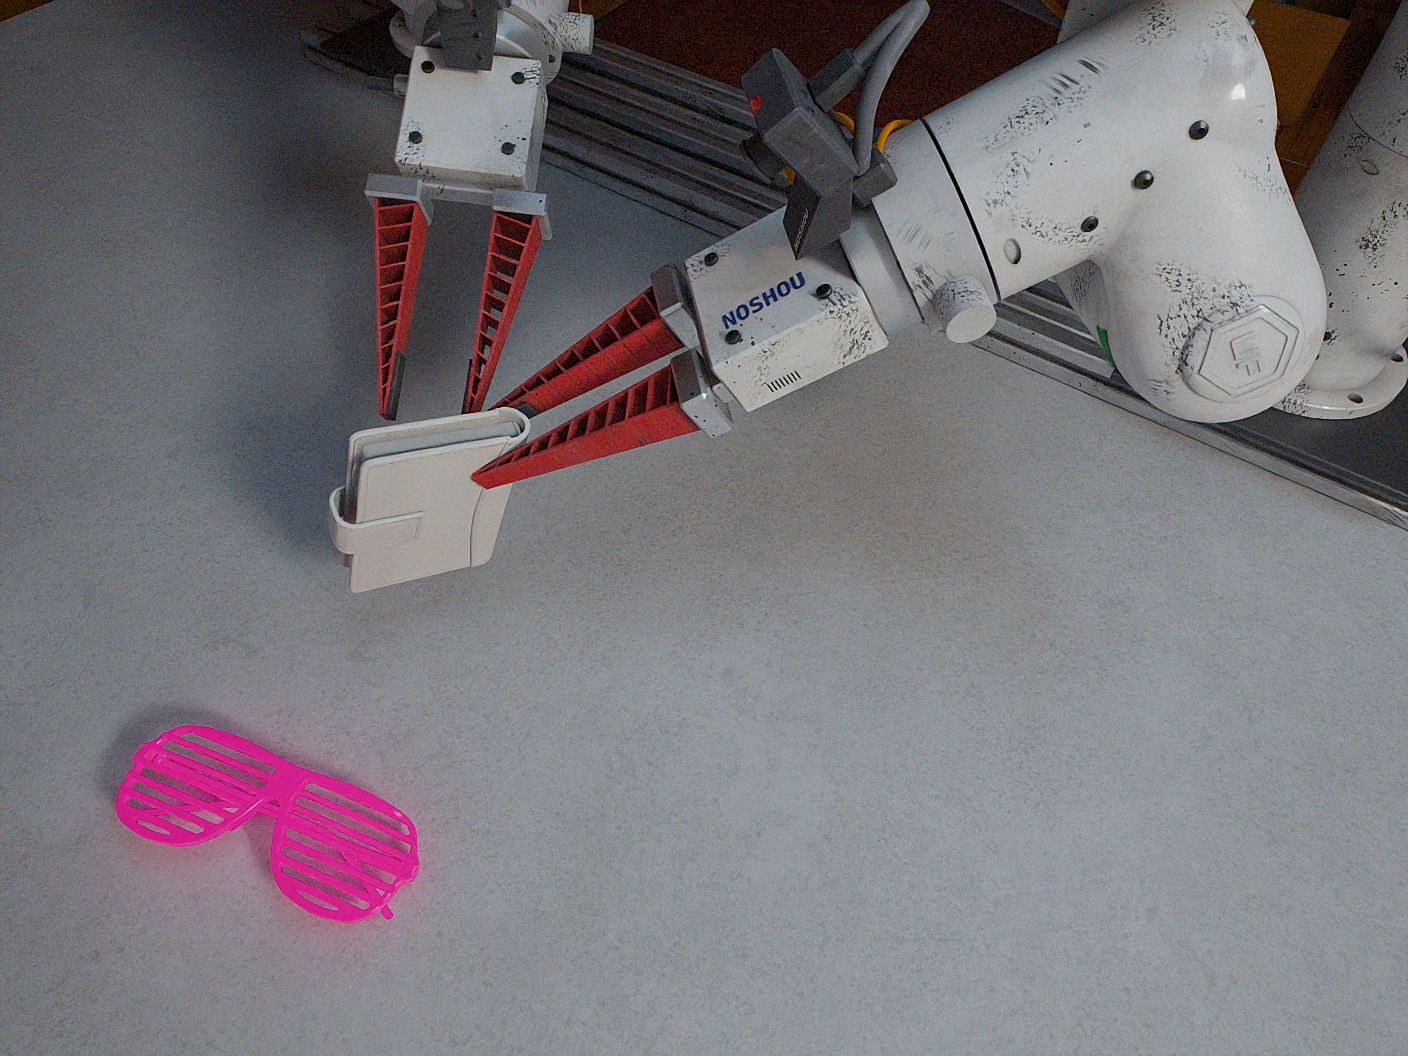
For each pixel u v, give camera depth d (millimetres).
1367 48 2458
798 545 556
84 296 685
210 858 442
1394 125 467
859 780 468
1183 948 422
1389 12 3351
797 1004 407
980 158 325
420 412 618
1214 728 488
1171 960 419
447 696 494
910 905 432
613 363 415
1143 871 443
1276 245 327
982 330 344
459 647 512
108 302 682
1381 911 433
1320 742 483
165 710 487
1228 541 561
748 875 440
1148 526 567
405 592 533
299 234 733
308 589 533
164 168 786
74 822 451
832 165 312
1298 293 334
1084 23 364
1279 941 424
